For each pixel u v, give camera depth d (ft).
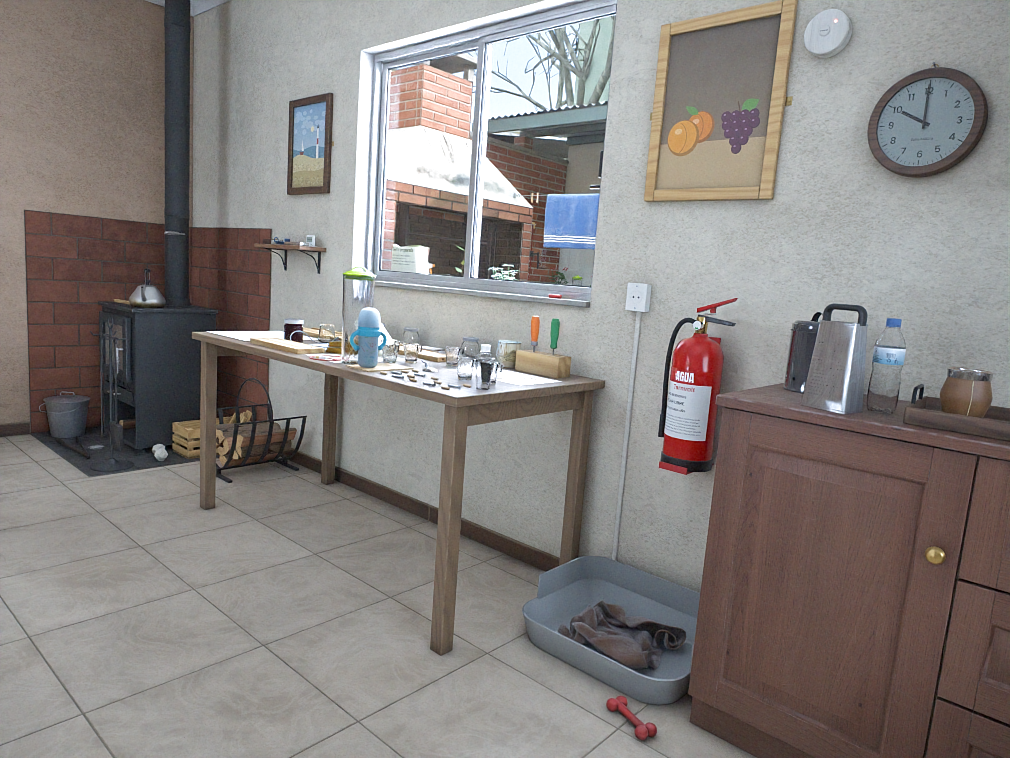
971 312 5.309
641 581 7.270
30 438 12.349
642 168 7.148
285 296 11.986
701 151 6.666
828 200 5.952
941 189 5.391
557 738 5.320
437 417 9.518
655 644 6.639
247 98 12.449
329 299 11.098
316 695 5.624
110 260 13.183
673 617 7.024
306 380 11.699
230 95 12.863
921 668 4.380
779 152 6.206
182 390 12.222
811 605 4.823
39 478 10.291
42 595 6.887
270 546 8.479
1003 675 4.104
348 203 10.599
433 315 9.447
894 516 4.435
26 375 12.456
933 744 4.361
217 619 6.684
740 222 6.486
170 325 11.896
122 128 13.016
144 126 13.295
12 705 5.225
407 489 10.057
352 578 7.780
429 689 5.820
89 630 6.324
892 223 5.634
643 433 7.330
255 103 12.272
